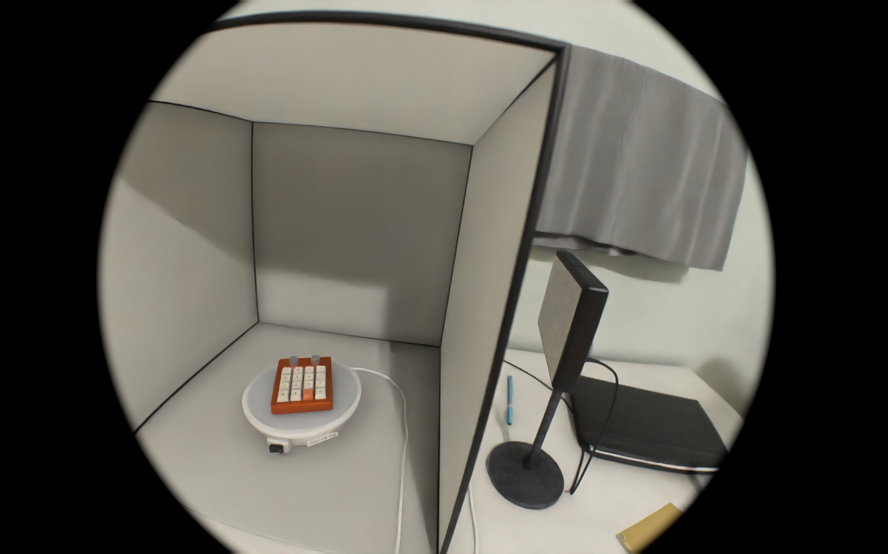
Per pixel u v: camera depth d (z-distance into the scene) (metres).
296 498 0.354
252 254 0.690
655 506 0.388
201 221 0.504
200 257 0.515
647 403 0.605
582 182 0.586
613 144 0.544
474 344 0.300
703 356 0.842
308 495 0.362
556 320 0.339
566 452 0.494
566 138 0.563
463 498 0.253
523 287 0.778
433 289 0.716
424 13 0.580
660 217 0.583
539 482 0.417
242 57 0.204
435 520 0.358
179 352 0.482
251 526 0.303
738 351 0.837
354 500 0.368
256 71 0.243
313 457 0.419
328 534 0.319
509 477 0.423
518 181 0.214
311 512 0.341
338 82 0.269
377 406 0.543
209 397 0.485
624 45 0.584
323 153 0.620
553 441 0.517
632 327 0.811
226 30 0.149
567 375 0.291
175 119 0.394
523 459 0.454
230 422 0.446
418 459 0.447
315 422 0.434
